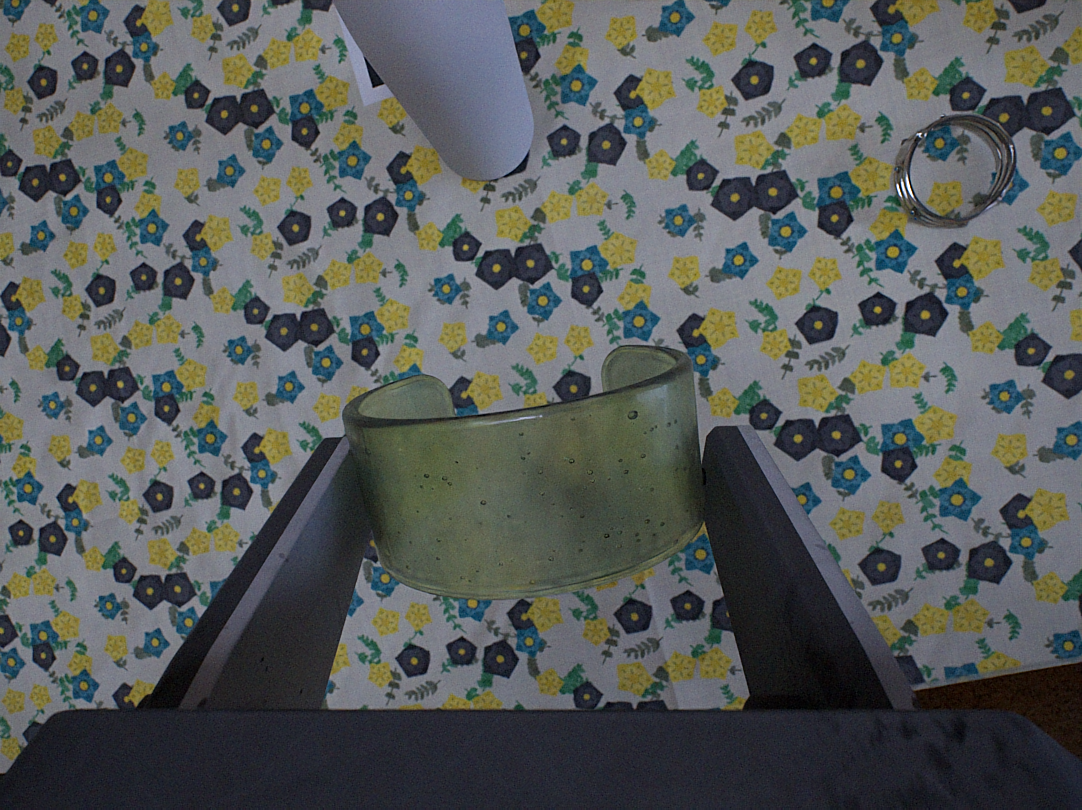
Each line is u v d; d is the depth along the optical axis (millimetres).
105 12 401
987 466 342
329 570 95
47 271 417
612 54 359
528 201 370
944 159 337
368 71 379
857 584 355
